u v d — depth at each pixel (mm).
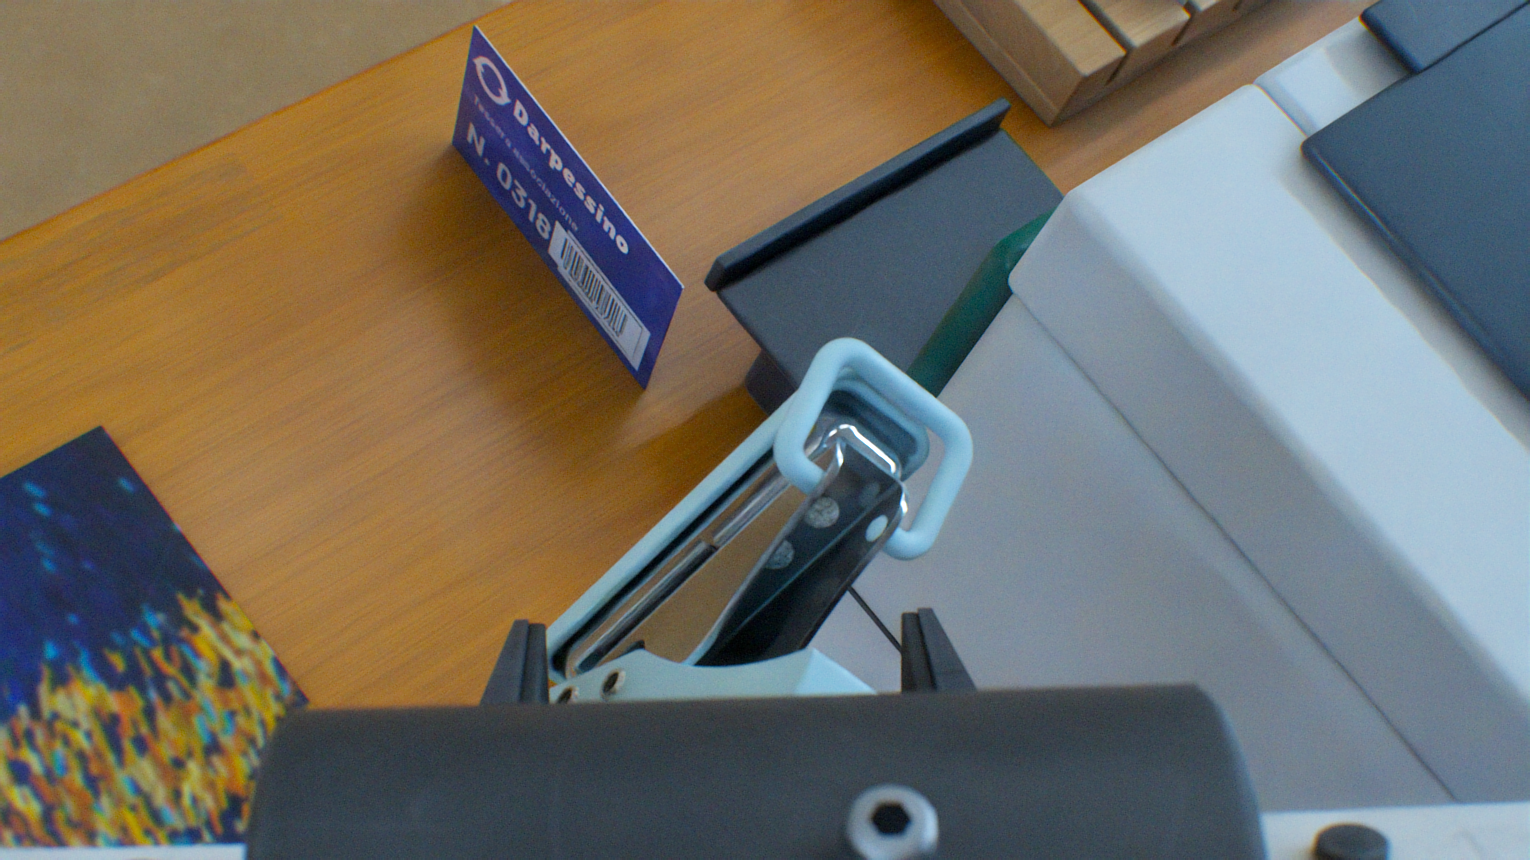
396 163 630
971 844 165
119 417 570
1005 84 712
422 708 181
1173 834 166
